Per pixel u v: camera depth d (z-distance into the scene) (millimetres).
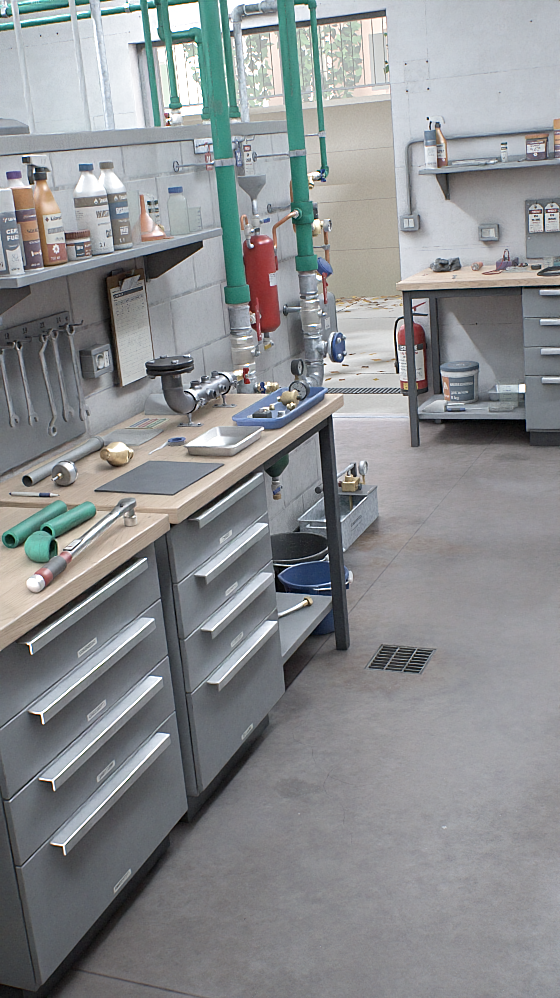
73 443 3390
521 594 4288
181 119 4385
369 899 2667
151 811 2721
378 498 5561
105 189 3142
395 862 2793
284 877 2775
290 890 2725
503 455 6075
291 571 4204
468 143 6339
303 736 3420
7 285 2726
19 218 2791
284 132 4749
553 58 6044
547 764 3152
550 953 2444
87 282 3430
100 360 3451
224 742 3080
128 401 3672
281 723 3509
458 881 2701
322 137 4845
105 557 2429
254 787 3174
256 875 2793
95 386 3490
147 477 2972
